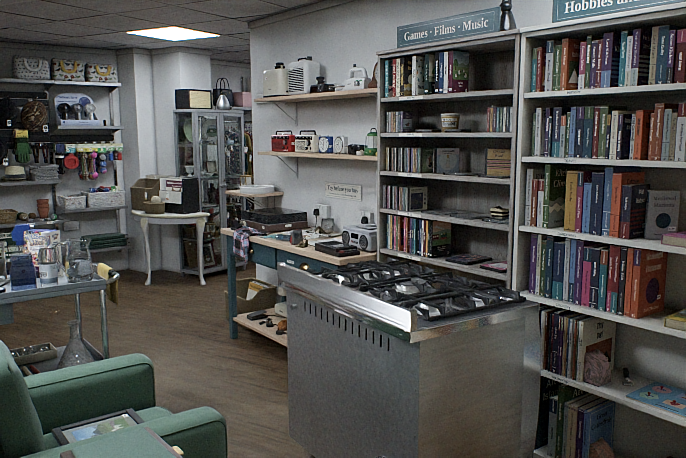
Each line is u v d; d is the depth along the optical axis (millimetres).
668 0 2137
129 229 6846
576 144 2478
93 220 6661
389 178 3434
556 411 2656
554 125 2551
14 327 4873
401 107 3424
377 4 3747
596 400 2649
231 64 7695
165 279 6442
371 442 2291
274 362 4105
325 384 2536
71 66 6089
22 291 2398
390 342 2139
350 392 2382
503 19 2855
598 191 2415
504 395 2259
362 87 3665
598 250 2437
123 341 4533
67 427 2226
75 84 6068
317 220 4465
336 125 4181
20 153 5916
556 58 2514
